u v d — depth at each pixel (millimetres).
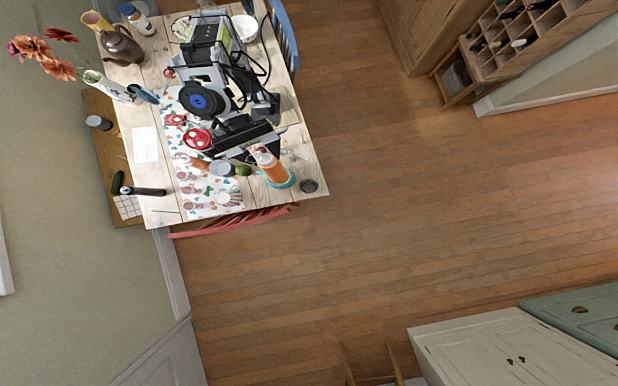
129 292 1173
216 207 877
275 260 1590
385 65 1732
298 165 895
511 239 1605
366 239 1604
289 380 1514
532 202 1630
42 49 593
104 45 832
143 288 1262
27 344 757
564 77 1224
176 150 899
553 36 954
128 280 1189
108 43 818
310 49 1744
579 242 1603
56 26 1268
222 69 336
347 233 1608
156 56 939
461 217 1620
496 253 1595
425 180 1645
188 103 329
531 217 1620
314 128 1683
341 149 1668
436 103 1702
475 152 1666
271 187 886
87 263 1021
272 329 1548
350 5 1780
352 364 1524
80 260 998
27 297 794
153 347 1190
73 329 892
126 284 1171
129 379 1035
